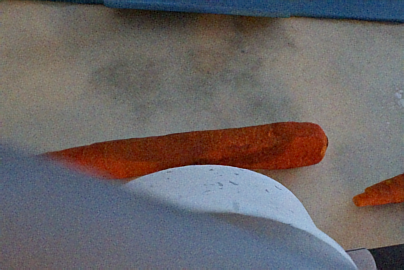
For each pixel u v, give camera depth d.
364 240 0.188
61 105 0.191
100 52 0.214
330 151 0.212
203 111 0.208
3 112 0.183
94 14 0.228
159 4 0.215
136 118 0.197
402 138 0.228
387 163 0.216
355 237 0.187
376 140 0.223
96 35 0.220
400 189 0.188
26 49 0.205
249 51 0.239
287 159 0.180
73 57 0.208
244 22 0.253
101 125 0.190
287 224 0.055
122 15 0.233
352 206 0.196
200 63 0.226
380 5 0.288
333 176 0.204
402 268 0.092
